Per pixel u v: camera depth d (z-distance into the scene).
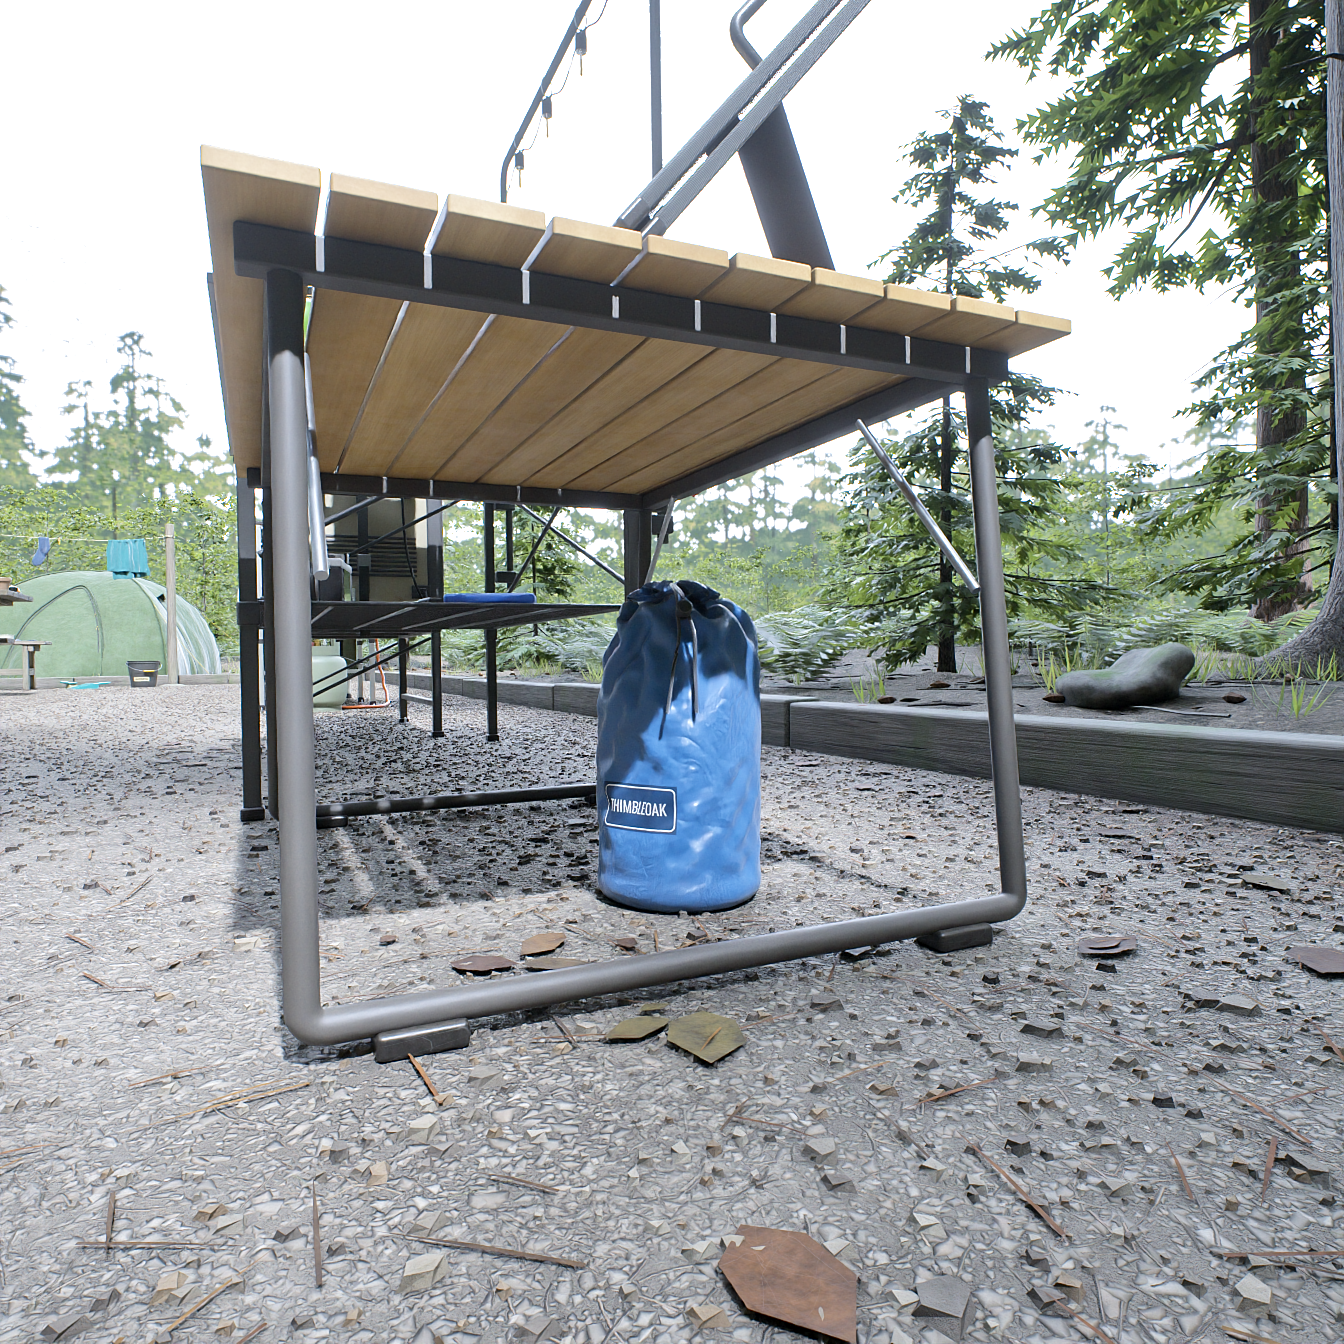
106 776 1.689
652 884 0.732
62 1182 0.367
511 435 0.937
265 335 0.582
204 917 0.748
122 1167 0.377
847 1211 0.340
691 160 0.561
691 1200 0.348
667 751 0.727
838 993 0.559
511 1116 0.414
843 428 0.845
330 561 1.327
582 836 1.064
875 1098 0.426
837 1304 0.286
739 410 0.855
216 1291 0.298
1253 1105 0.408
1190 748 1.164
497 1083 0.445
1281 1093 0.425
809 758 1.832
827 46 0.604
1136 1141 0.381
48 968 0.627
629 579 1.432
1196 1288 0.293
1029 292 5.255
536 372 0.733
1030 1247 0.318
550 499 1.228
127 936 0.699
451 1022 0.487
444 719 3.223
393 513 2.395
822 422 0.875
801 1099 0.426
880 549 5.031
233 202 0.455
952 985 0.569
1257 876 0.814
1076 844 0.979
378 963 0.627
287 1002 0.459
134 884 0.864
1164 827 1.060
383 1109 0.423
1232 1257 0.308
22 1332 0.285
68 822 1.214
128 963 0.635
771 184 0.851
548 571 11.915
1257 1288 0.289
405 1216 0.341
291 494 0.476
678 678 0.735
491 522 2.320
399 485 1.143
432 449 0.994
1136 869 0.848
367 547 2.199
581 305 0.553
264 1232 0.333
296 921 0.461
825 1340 0.276
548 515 11.850
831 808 1.232
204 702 4.960
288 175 0.438
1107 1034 0.493
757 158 0.853
